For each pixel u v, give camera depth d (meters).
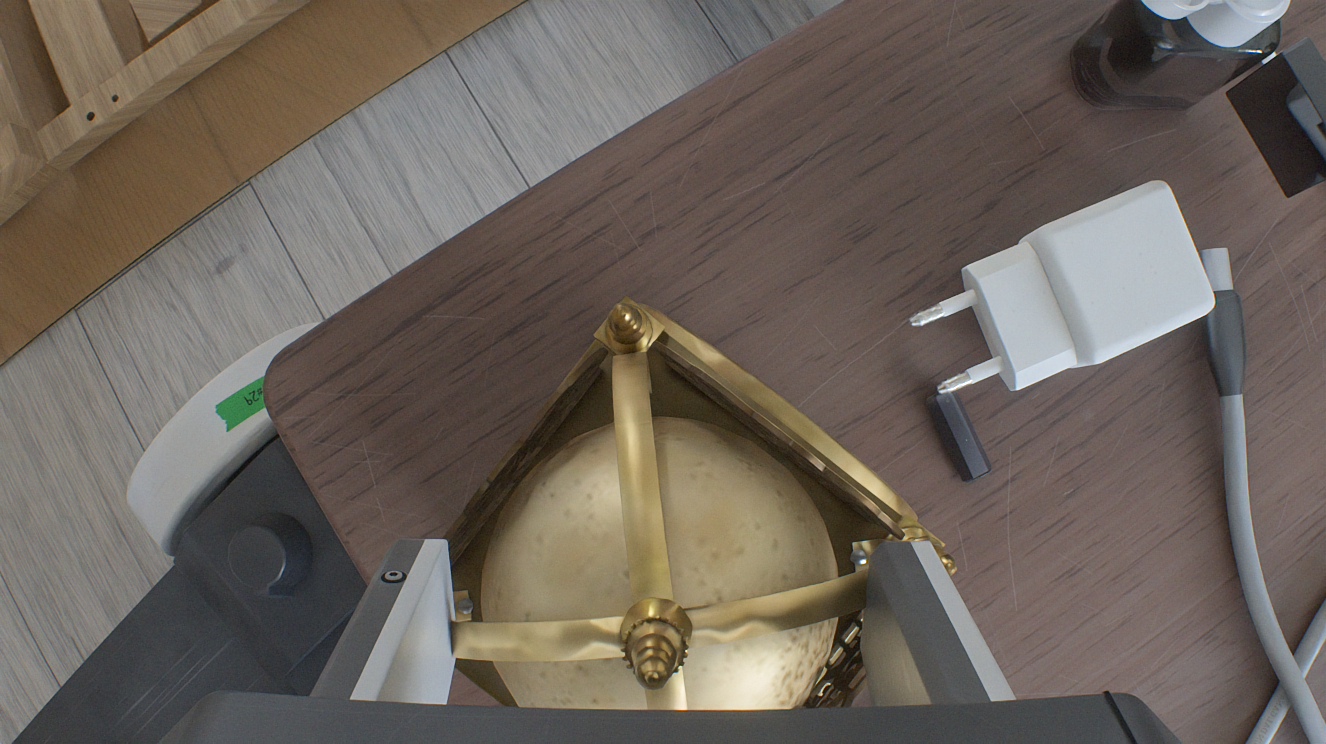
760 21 0.883
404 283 0.307
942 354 0.305
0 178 0.783
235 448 0.666
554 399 0.176
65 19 0.840
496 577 0.173
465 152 0.878
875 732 0.098
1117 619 0.300
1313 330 0.305
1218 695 0.298
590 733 0.098
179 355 0.869
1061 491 0.302
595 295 0.306
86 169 0.874
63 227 0.871
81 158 0.875
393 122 0.880
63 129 0.826
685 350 0.209
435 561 0.156
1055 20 0.311
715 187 0.308
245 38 0.861
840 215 0.307
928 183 0.308
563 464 0.176
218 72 0.879
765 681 0.164
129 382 0.868
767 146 0.309
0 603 0.856
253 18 0.841
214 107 0.877
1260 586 0.292
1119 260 0.281
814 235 0.307
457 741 0.096
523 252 0.307
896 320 0.305
